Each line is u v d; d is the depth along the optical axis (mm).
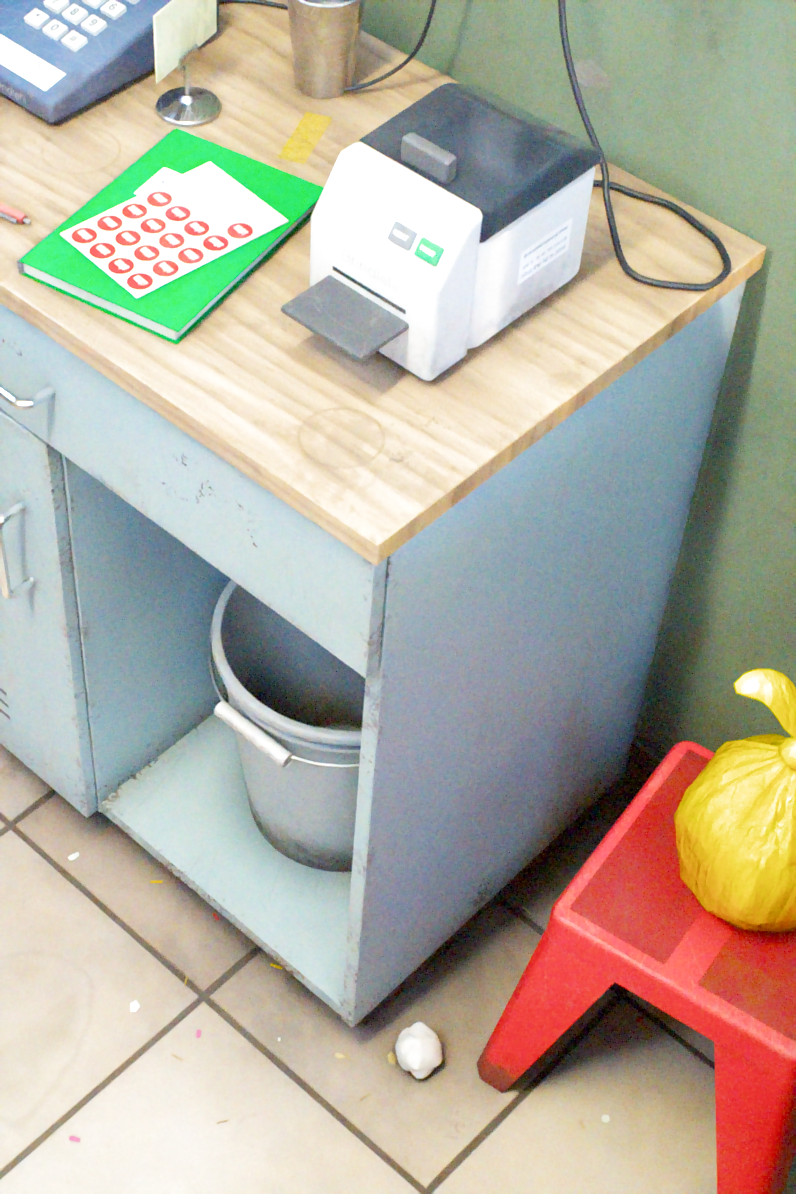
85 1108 1868
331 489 1346
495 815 1833
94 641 1837
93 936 1993
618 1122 1862
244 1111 1867
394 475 1356
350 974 1802
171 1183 1818
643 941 1669
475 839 1828
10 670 1948
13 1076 1889
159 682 1973
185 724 2064
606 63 1555
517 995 1793
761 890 1601
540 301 1480
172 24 1561
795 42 1415
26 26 1654
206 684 2050
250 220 1517
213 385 1415
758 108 1472
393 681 1483
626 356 1443
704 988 1639
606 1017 1937
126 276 1471
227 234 1505
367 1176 1824
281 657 1983
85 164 1590
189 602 1928
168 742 2059
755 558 1752
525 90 1635
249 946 1987
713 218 1564
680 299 1483
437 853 1772
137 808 2015
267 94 1657
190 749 2066
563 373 1427
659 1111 1870
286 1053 1908
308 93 1653
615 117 1580
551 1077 1893
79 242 1497
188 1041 1916
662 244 1527
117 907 2017
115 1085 1884
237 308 1472
